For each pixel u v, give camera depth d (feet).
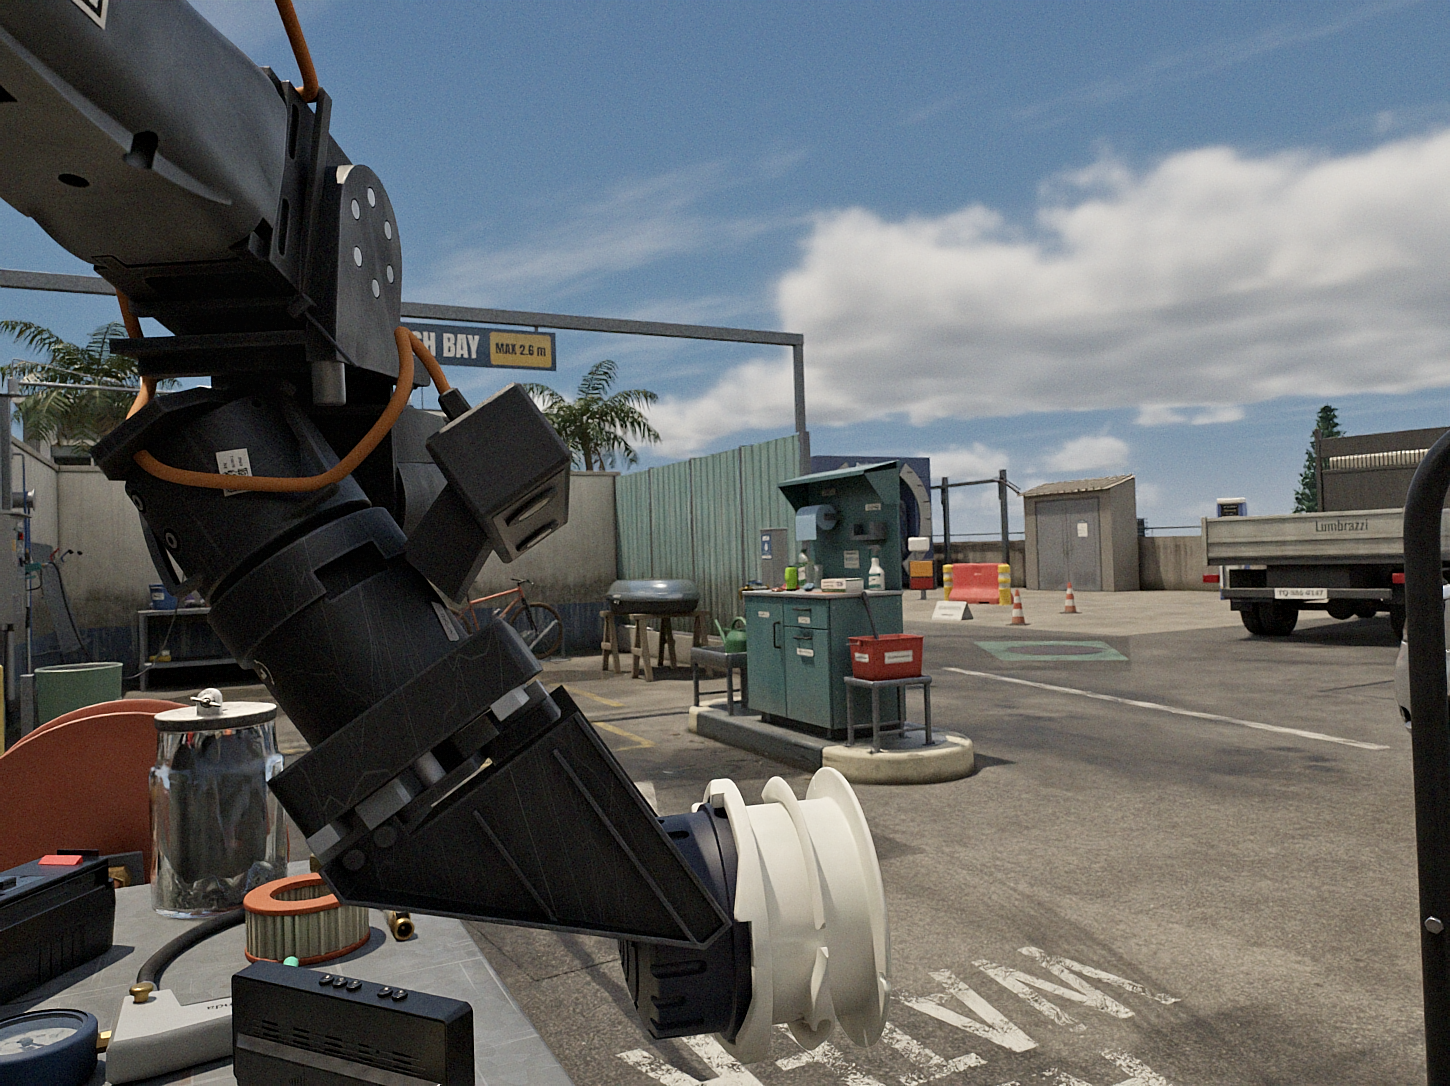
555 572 40.907
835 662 17.611
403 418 1.185
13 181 0.782
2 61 0.657
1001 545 94.966
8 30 0.644
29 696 15.337
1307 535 35.831
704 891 0.918
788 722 19.269
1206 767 16.955
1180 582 77.443
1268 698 24.069
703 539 34.533
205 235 0.853
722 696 27.280
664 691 28.667
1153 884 11.240
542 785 0.914
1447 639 12.491
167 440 0.942
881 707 18.008
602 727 22.799
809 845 0.984
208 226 0.845
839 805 1.069
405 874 0.887
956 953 9.496
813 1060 7.578
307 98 0.962
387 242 1.073
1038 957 9.317
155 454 0.944
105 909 2.550
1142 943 9.595
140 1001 2.054
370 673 0.943
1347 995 8.375
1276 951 9.312
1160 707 23.251
